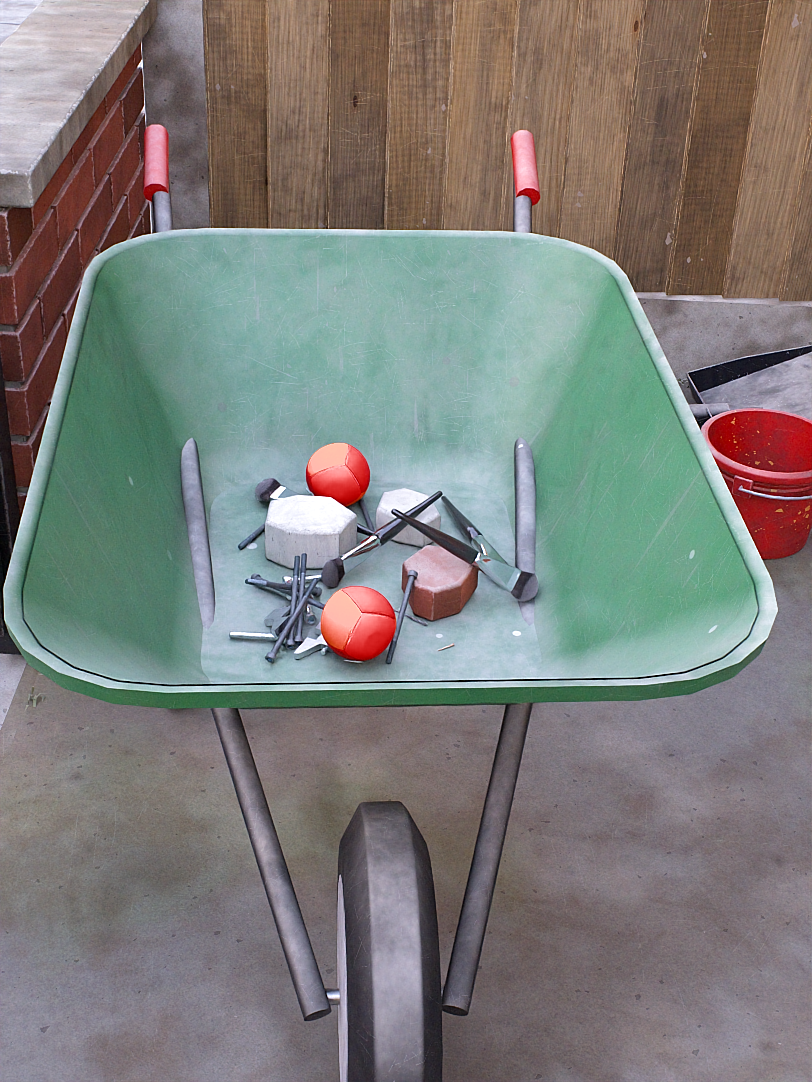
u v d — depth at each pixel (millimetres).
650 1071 1517
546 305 1802
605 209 2633
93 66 2067
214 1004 1564
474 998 1584
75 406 1450
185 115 2544
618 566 1469
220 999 1570
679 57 2489
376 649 1479
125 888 1692
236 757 1460
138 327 1731
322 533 1611
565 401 1743
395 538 1682
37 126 1853
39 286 1913
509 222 2643
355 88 2529
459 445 1822
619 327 1666
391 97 2530
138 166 2540
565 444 1700
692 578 1323
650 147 2568
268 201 2633
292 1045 1526
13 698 1957
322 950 1630
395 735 1927
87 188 2148
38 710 1939
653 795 1853
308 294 1800
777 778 1888
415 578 1555
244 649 1516
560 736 1938
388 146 2575
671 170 2593
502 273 1816
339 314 1804
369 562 1654
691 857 1768
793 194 2611
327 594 1601
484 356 1819
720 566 1285
